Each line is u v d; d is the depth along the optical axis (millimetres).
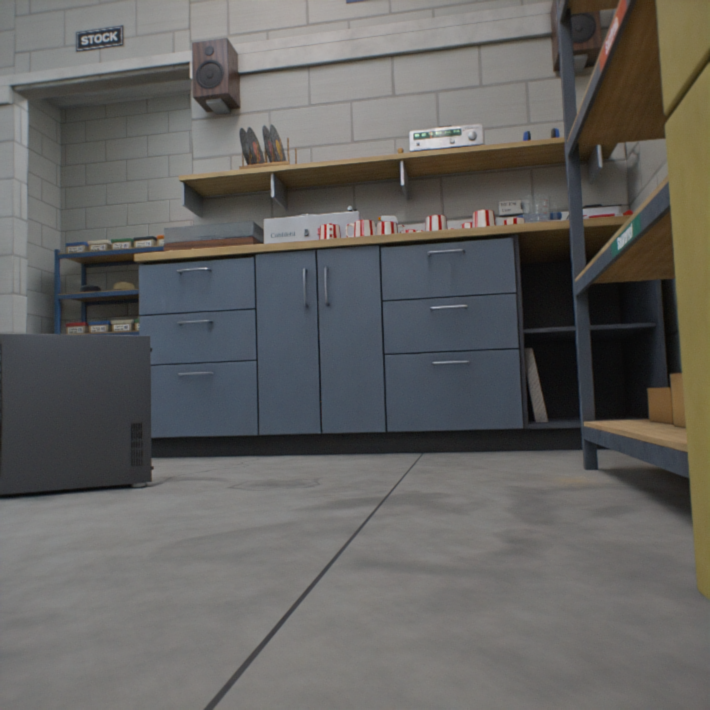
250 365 2685
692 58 374
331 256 2654
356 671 525
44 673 542
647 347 2599
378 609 678
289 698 481
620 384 3016
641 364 2702
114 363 1763
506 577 781
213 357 2716
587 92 1566
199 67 3318
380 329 2598
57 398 1693
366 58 3350
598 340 3031
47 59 3697
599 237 2639
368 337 2604
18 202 3716
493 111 3222
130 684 514
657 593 700
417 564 857
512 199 3176
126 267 6270
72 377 1713
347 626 630
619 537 976
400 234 2594
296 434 2653
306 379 2638
